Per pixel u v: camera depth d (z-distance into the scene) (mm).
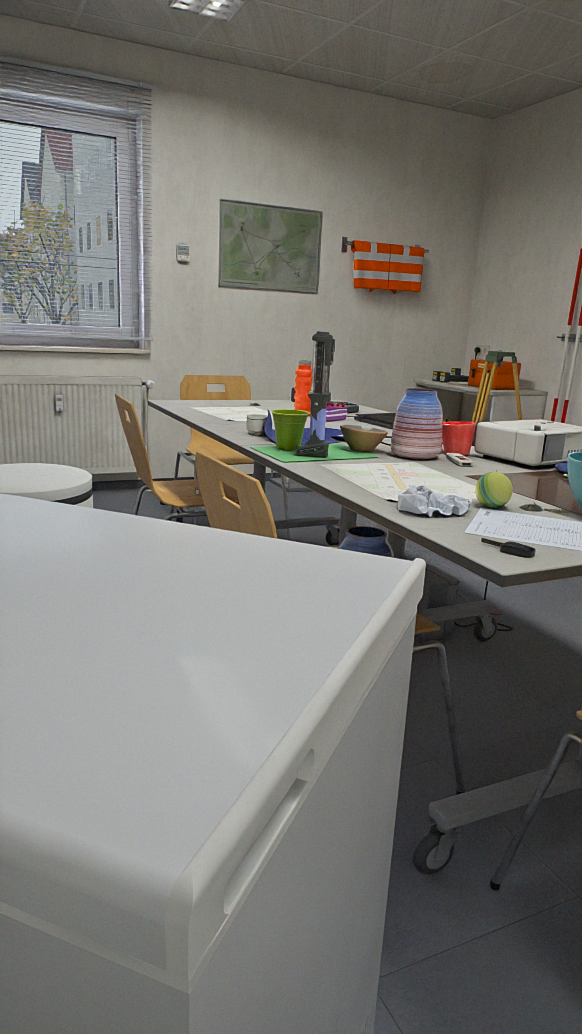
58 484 1747
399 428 2038
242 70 4228
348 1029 833
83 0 3446
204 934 353
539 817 1666
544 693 2245
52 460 4239
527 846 1570
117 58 3933
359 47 3862
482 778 1802
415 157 4857
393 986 1220
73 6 3522
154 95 4063
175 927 336
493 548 1245
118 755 441
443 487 1708
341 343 5003
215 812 395
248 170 4403
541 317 4745
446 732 2000
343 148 4623
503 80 4257
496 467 1997
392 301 5085
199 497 2651
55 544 835
